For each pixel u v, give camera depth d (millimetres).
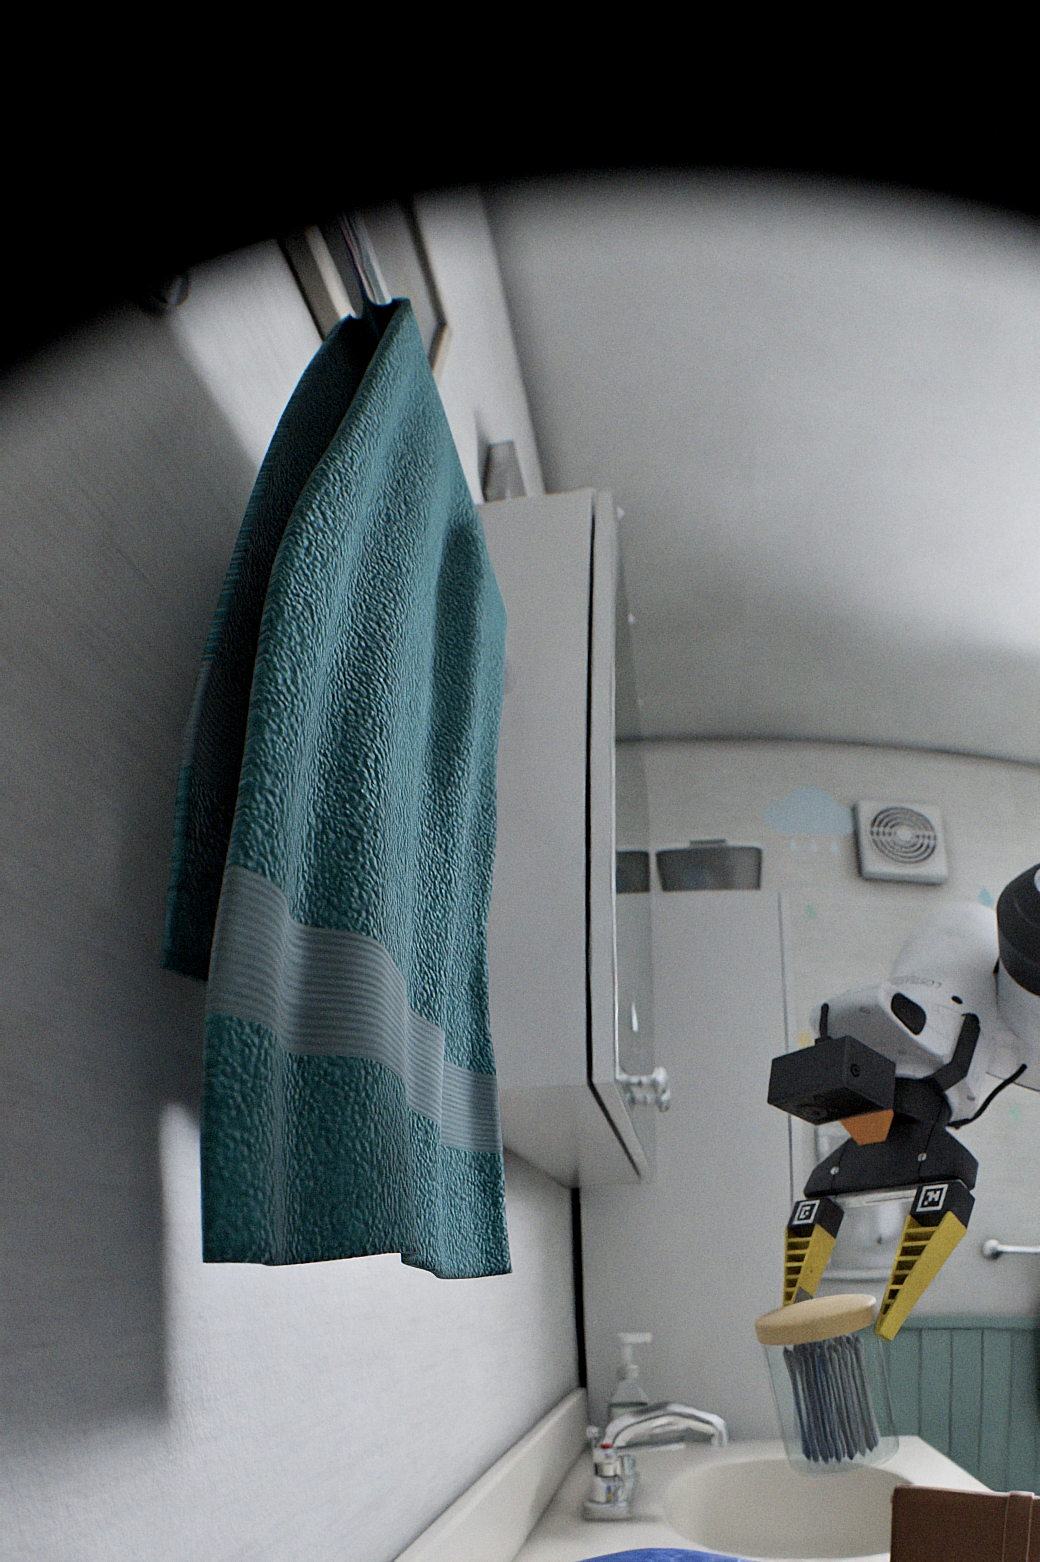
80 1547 211
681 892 1189
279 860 162
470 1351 691
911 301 345
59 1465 204
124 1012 220
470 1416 688
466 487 225
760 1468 1160
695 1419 924
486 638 307
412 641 207
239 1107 164
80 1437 214
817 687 1300
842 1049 433
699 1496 1106
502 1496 706
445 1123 344
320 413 133
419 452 167
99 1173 219
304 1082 204
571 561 472
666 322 413
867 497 746
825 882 1579
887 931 1597
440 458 180
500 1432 796
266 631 132
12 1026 168
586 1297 1306
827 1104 467
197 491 152
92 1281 219
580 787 519
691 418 597
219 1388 301
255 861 153
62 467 89
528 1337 942
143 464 119
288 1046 195
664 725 1454
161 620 172
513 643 491
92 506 111
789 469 698
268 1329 343
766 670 1249
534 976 547
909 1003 462
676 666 1238
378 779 202
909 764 1515
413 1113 286
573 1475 1079
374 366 113
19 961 165
